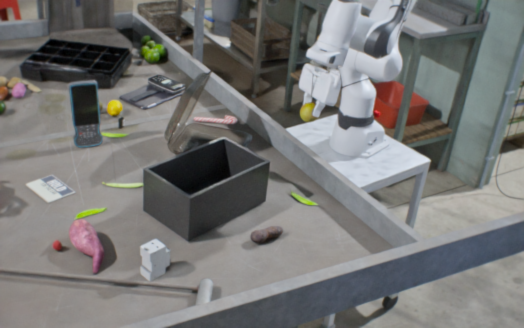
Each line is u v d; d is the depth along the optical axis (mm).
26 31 2828
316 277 1519
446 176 3583
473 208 3324
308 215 1862
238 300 1428
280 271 1636
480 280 2824
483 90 3308
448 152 3562
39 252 1614
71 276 1521
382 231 1795
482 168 3440
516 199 3439
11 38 2808
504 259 2972
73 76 2428
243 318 1445
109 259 1616
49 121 2205
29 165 1955
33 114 2238
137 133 2189
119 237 1695
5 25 2769
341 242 1765
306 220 1839
